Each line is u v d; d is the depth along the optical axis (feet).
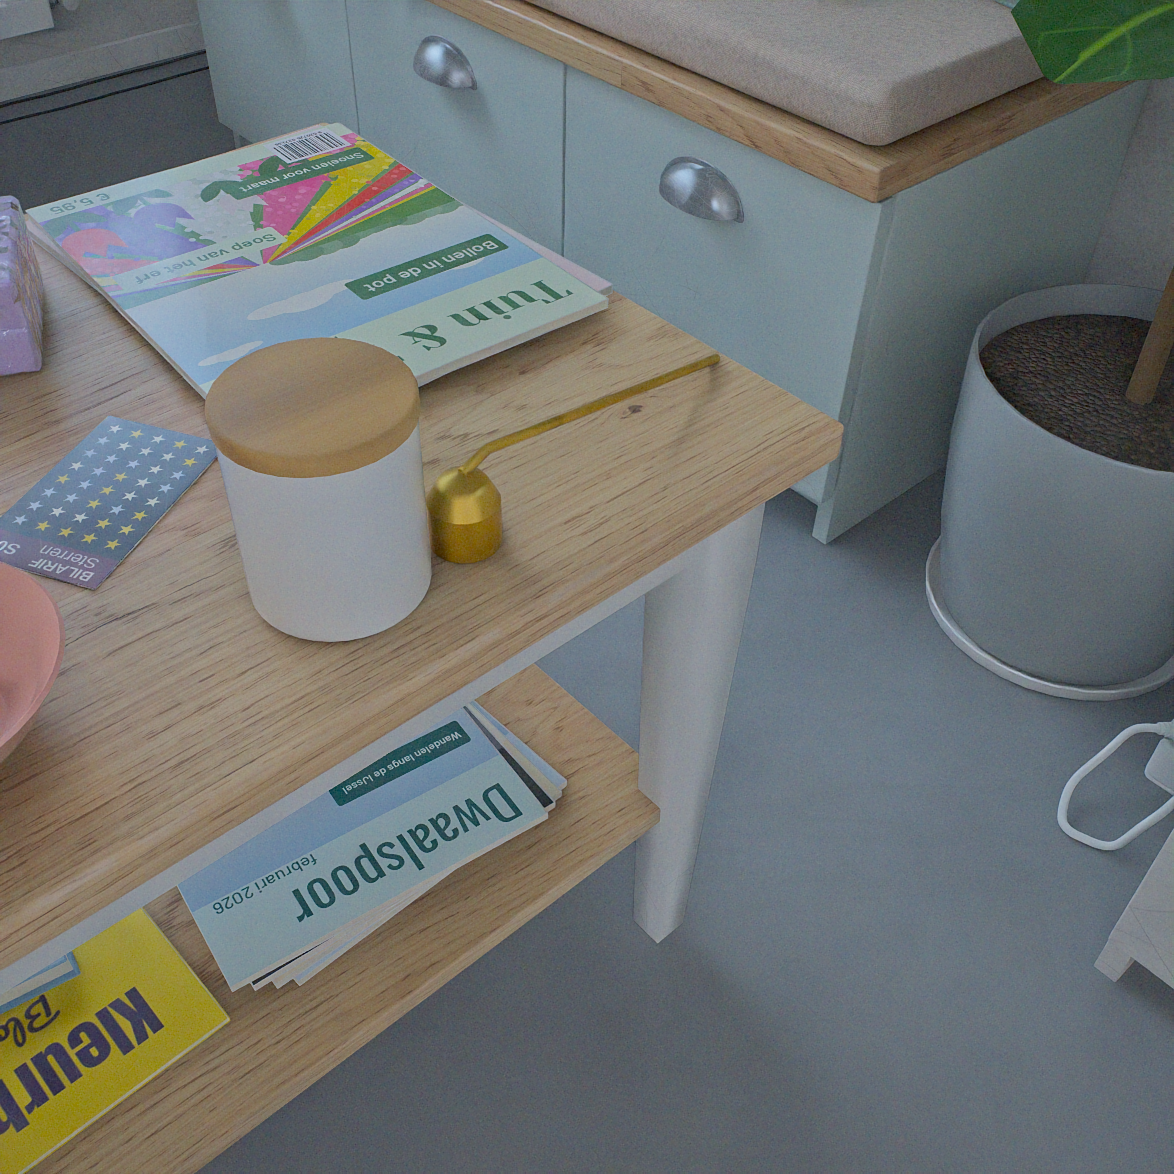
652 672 2.368
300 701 1.522
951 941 2.990
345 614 1.553
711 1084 2.722
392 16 4.411
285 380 1.481
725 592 2.168
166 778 1.433
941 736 3.456
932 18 3.405
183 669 1.557
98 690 1.529
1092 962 2.956
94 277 2.174
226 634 1.603
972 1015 2.852
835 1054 2.777
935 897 3.078
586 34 3.719
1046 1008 2.868
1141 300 3.580
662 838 2.678
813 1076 2.740
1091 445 3.148
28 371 2.017
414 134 4.647
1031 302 3.552
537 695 2.843
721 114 3.391
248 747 1.468
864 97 3.083
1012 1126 2.667
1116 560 3.134
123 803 1.406
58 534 1.733
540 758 2.687
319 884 2.378
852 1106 2.692
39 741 1.469
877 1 3.497
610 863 3.133
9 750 1.325
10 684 1.462
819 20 3.377
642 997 2.869
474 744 2.634
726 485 1.846
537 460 1.881
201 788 1.424
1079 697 3.541
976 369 3.253
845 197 3.248
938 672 3.633
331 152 2.557
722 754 3.395
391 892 2.368
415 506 1.534
